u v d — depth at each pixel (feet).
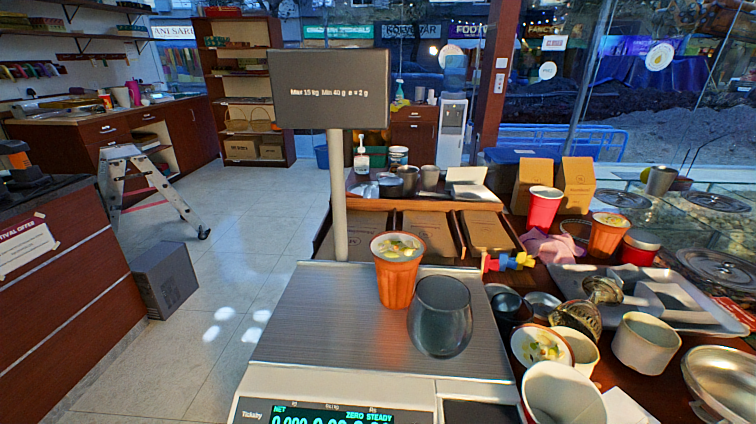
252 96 13.724
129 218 9.653
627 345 1.731
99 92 10.859
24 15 8.324
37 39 9.284
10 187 4.187
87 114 9.062
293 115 1.588
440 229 2.921
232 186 11.963
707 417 1.437
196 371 5.020
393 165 4.521
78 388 4.608
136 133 11.355
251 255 7.889
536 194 2.939
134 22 12.563
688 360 1.723
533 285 2.389
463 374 1.313
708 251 2.831
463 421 1.209
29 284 3.925
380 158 13.224
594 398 1.218
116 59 11.770
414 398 1.276
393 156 4.464
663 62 12.102
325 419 1.234
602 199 3.834
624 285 2.271
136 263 5.670
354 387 1.318
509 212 3.534
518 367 1.494
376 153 13.139
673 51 11.920
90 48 10.846
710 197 3.809
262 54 12.940
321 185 12.053
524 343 1.516
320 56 1.457
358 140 14.242
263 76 12.188
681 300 2.197
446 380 1.346
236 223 9.369
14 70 8.569
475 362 1.363
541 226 3.049
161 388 4.768
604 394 1.651
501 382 1.289
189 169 13.196
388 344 1.447
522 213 3.456
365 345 1.442
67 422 4.335
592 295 1.979
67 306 4.386
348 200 3.338
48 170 9.034
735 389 1.655
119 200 7.046
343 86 1.507
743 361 1.679
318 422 1.230
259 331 5.738
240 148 13.693
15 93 8.803
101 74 11.269
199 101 13.338
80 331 4.579
